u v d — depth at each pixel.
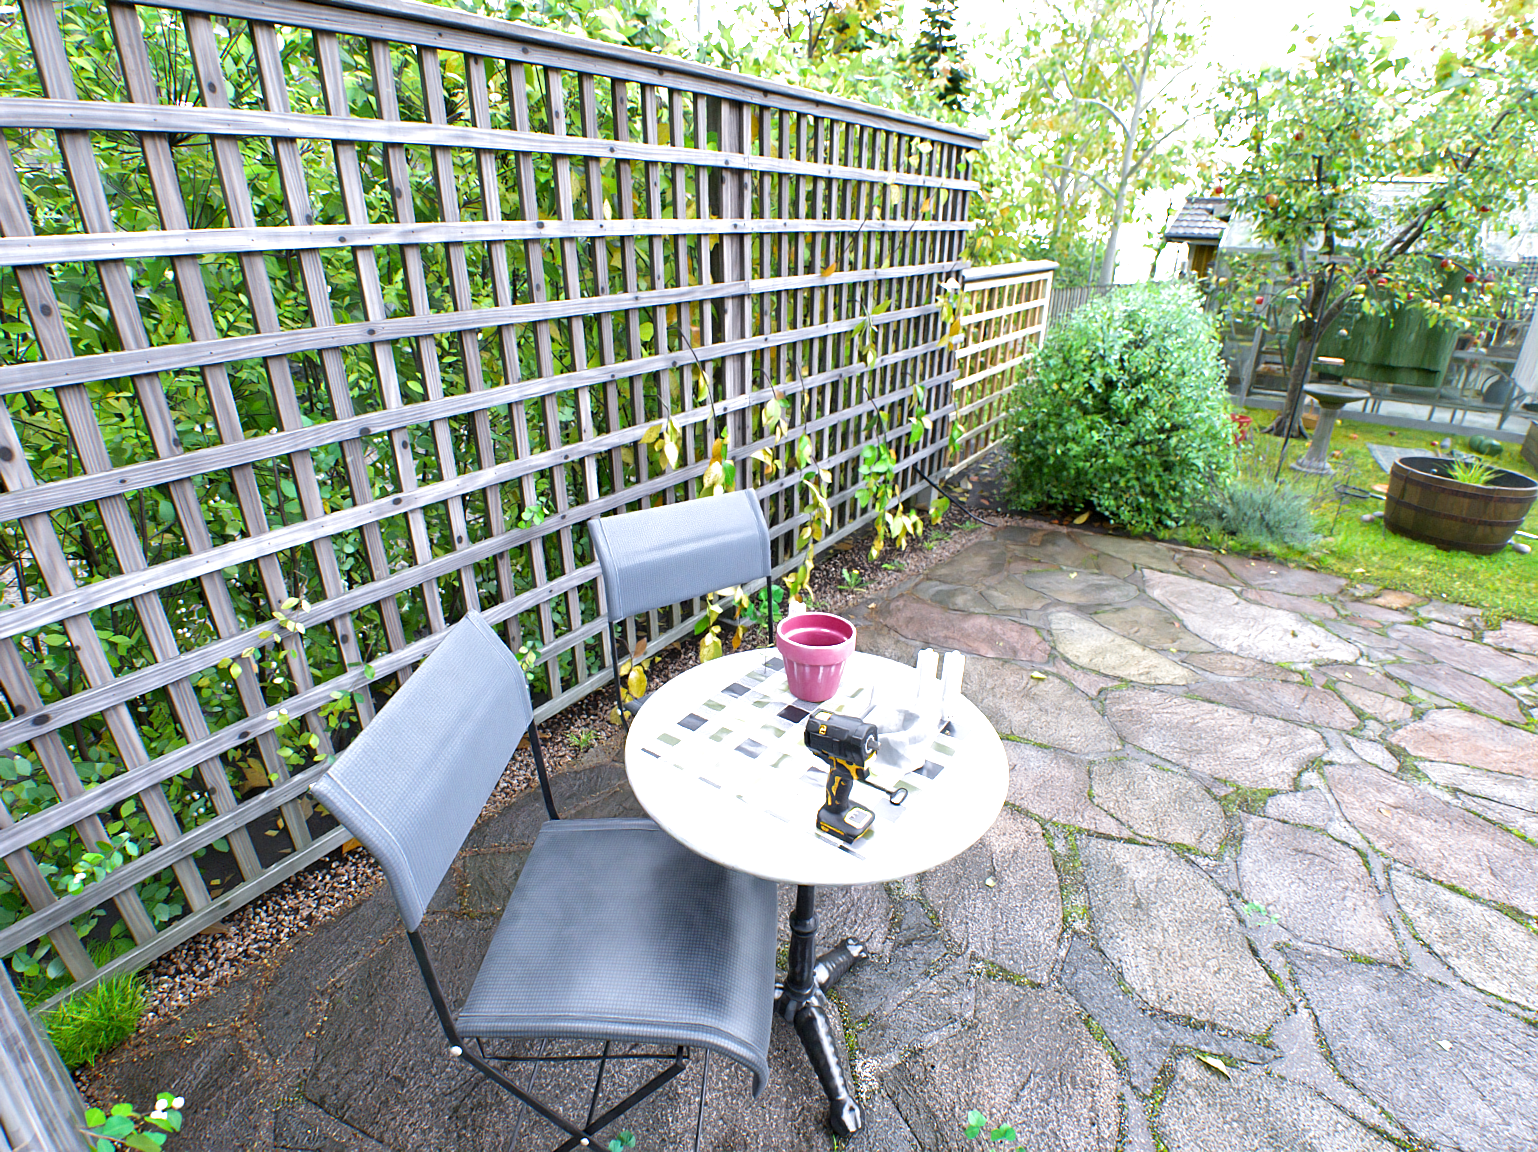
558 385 2.123
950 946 1.782
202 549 1.512
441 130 1.672
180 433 2.103
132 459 2.024
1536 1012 1.600
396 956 1.713
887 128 3.184
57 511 1.790
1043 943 1.793
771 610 2.057
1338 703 2.788
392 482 2.341
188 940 1.726
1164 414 4.123
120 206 1.949
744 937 1.216
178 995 1.596
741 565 1.956
